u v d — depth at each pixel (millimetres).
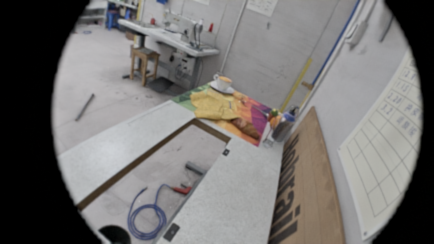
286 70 1911
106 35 3334
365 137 285
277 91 2041
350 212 232
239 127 696
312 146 500
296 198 416
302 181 438
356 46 545
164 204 1028
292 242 315
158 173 1202
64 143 1035
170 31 2039
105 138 428
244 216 396
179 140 1571
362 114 337
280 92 2033
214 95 890
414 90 200
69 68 1811
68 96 1433
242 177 501
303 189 408
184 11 2028
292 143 729
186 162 1387
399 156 188
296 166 540
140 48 2036
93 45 2655
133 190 1020
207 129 676
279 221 431
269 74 1994
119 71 2230
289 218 389
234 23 1896
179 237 305
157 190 1089
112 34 3526
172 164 1318
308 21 1640
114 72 2157
